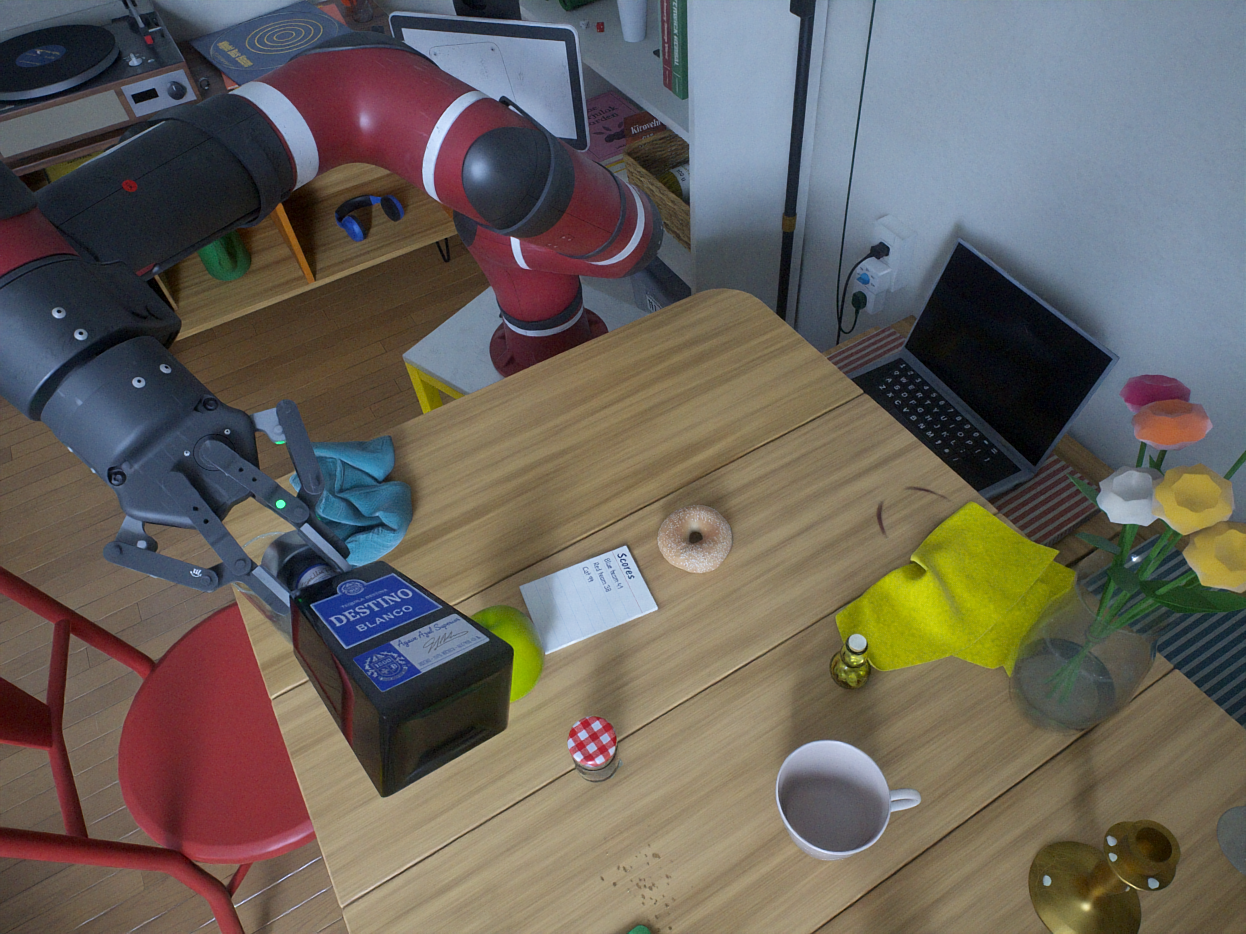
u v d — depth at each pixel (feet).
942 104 4.534
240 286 7.540
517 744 2.781
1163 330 3.983
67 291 1.493
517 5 3.459
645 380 3.815
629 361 3.900
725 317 4.051
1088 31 3.671
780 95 5.150
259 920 4.779
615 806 2.636
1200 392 3.957
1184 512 1.790
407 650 1.449
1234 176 3.410
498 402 3.786
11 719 3.247
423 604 1.568
